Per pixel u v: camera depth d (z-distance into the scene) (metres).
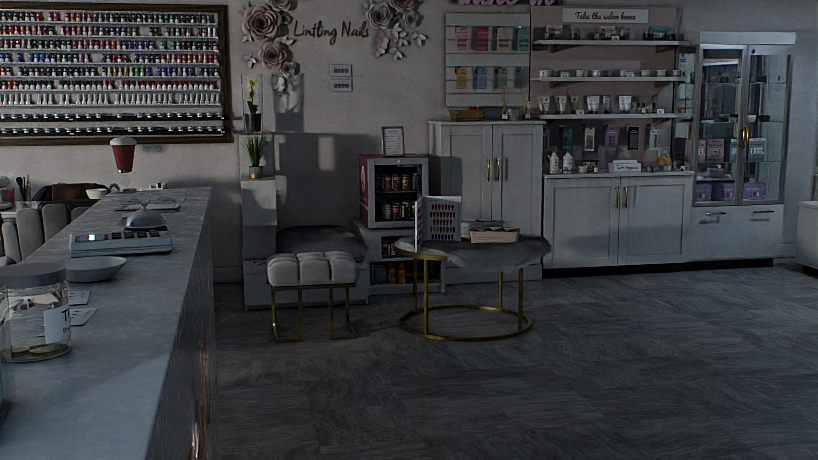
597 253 6.704
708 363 4.576
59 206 4.303
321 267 4.952
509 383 4.271
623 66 6.893
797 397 4.063
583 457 3.401
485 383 4.273
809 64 7.253
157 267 1.429
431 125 6.603
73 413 0.775
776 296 6.071
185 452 1.238
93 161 6.257
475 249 4.864
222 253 6.545
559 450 3.468
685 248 6.837
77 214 4.338
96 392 0.829
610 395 4.097
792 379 4.317
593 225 6.660
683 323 5.370
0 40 5.975
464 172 6.401
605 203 6.650
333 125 6.555
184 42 6.215
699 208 6.831
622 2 6.848
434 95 6.670
